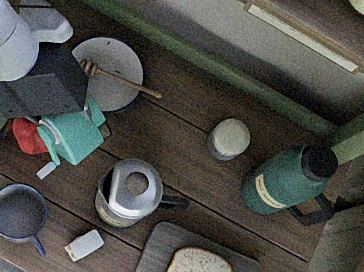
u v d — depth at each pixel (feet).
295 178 2.918
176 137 3.538
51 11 2.353
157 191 2.908
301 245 3.536
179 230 3.351
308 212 3.594
